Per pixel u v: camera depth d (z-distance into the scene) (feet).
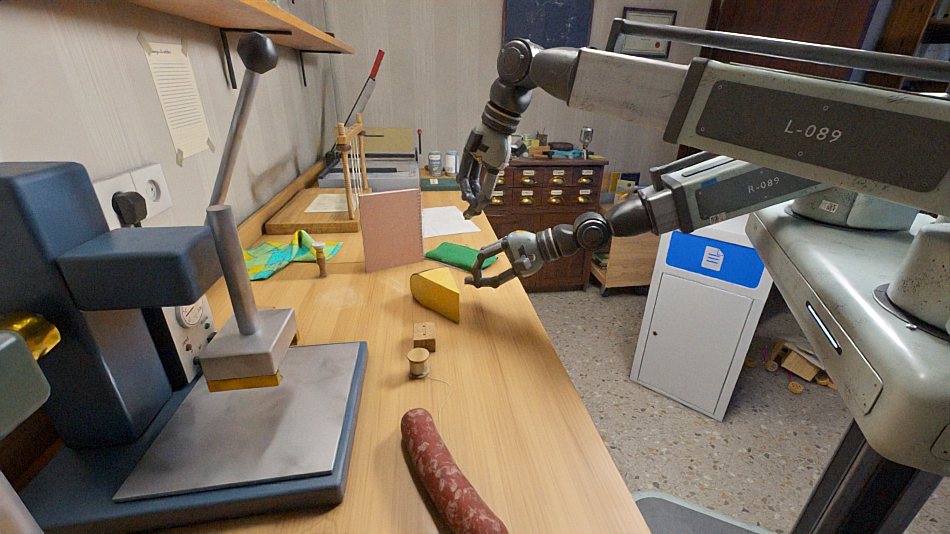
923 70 1.085
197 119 2.779
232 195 3.251
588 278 8.503
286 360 1.826
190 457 1.348
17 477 1.376
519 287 2.802
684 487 4.484
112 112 2.008
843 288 1.379
